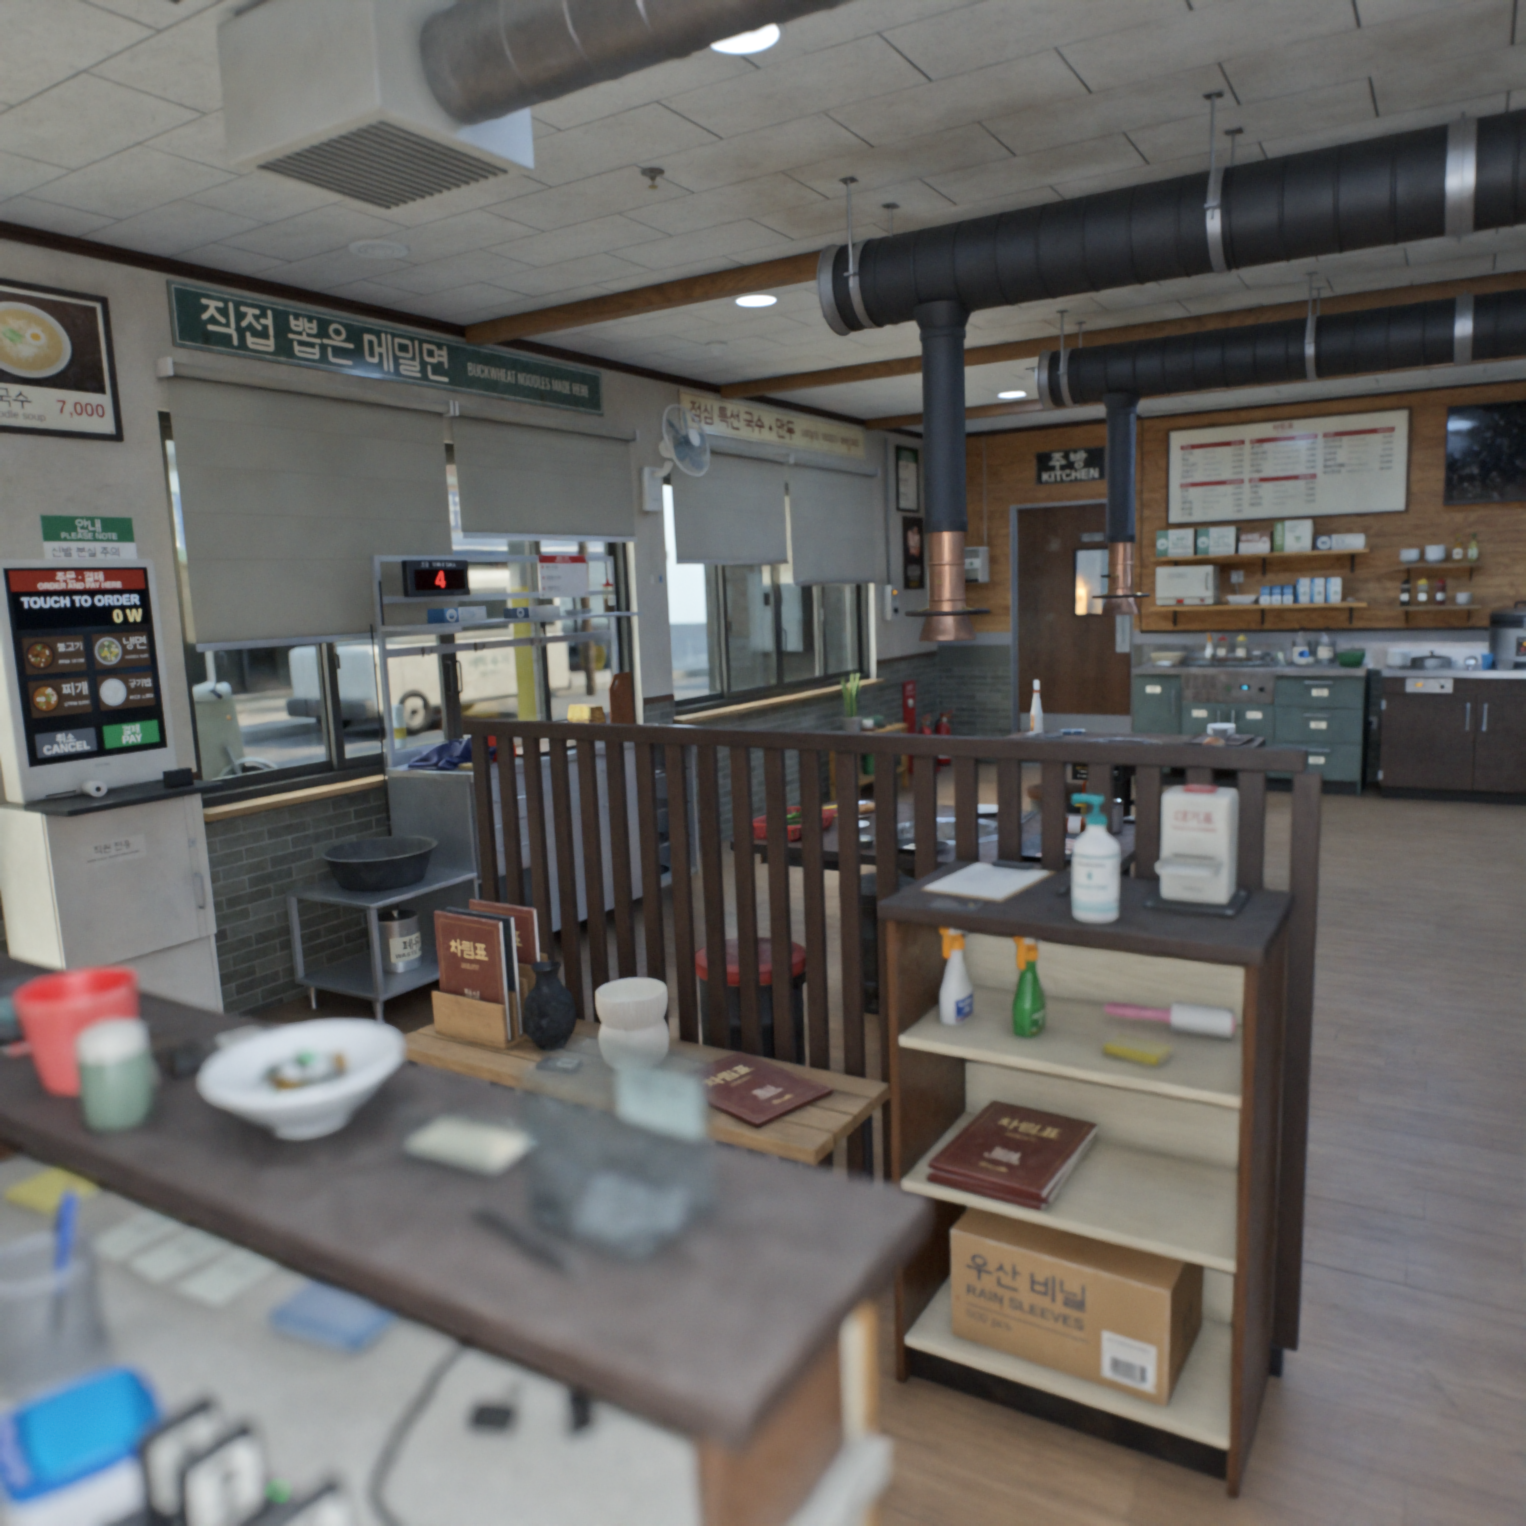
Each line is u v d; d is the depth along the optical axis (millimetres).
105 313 3702
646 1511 764
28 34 2323
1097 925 1858
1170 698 8147
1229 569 8408
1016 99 2858
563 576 5467
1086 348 5211
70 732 3435
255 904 4303
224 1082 1019
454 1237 833
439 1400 878
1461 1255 2511
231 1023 1281
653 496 6195
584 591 5602
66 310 3607
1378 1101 3259
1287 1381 2141
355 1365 922
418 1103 1059
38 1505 703
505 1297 758
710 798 2639
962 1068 2362
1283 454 8100
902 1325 2162
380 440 4655
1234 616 8438
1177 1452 1944
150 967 3590
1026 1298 2064
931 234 3339
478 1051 2748
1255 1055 1762
